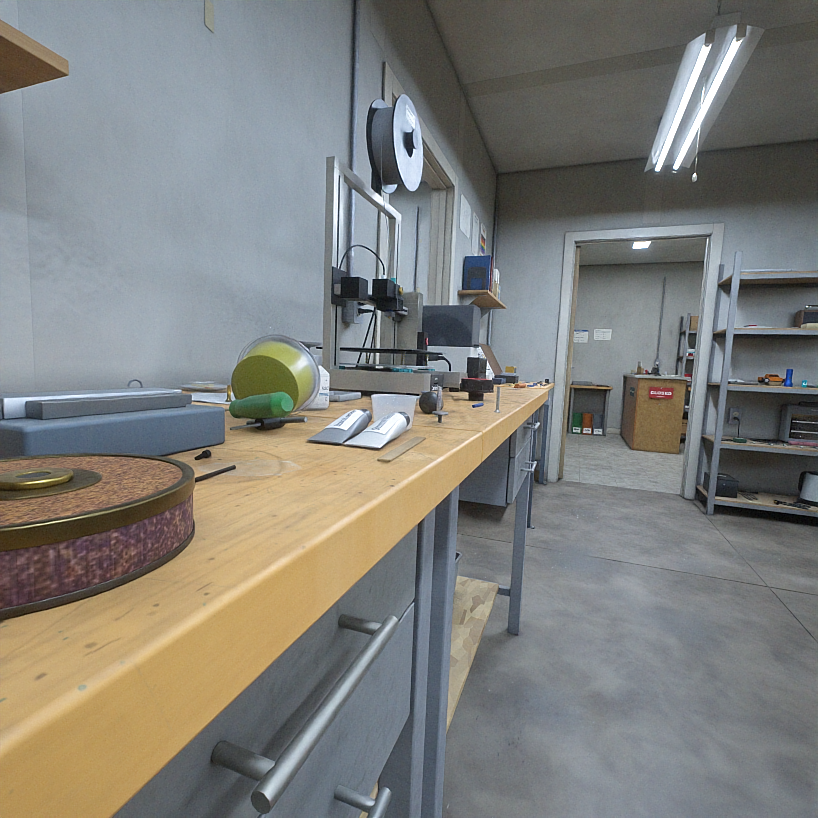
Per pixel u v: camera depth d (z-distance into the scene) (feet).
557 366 12.508
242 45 3.373
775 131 9.942
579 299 23.440
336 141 4.698
